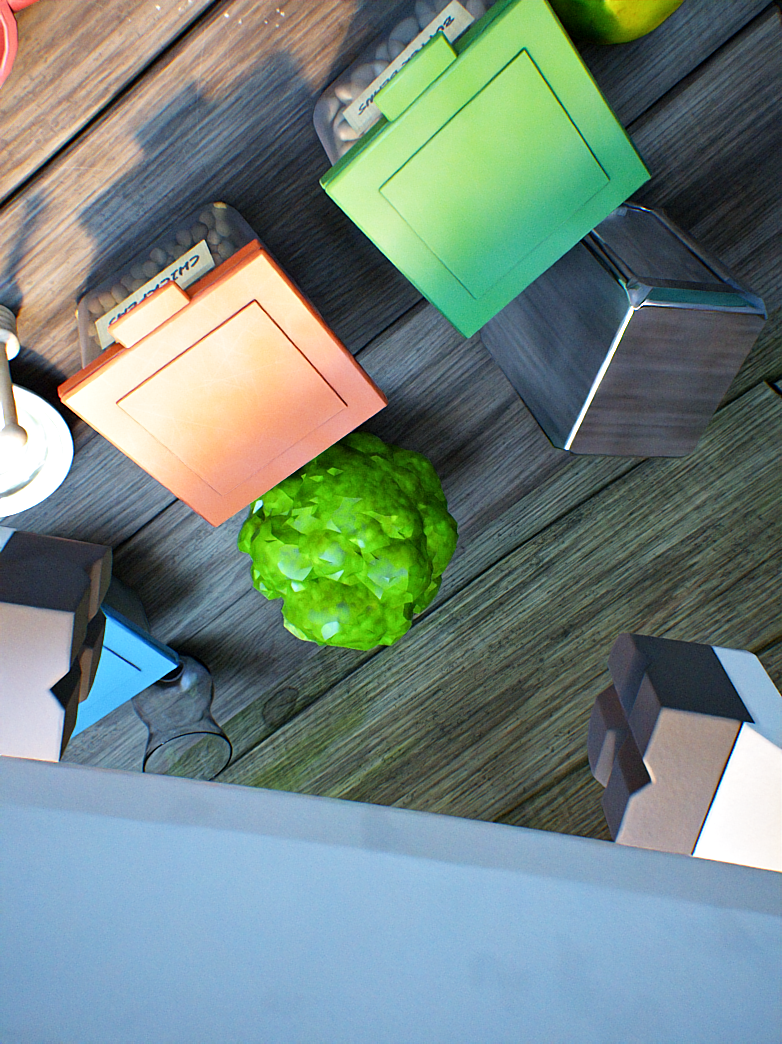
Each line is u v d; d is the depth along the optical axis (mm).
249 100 551
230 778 881
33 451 634
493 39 477
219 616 790
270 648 832
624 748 117
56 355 609
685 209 685
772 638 694
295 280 626
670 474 786
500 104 496
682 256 613
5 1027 53
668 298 558
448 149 502
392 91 478
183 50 527
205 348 529
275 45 539
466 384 720
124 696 713
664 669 114
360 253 628
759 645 696
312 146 577
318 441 592
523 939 63
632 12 522
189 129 551
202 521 724
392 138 491
